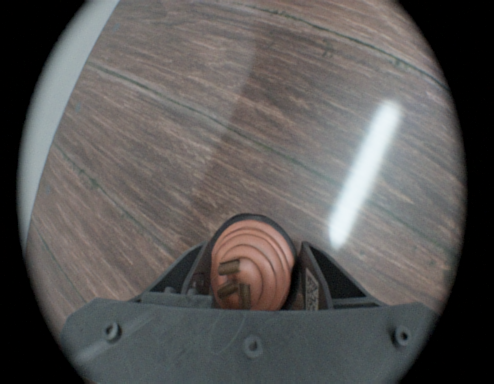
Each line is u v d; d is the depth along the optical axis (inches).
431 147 5.38
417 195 5.38
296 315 1.99
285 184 6.45
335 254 5.84
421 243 5.21
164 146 7.83
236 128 7.11
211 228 6.94
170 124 7.88
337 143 6.17
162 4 8.93
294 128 6.57
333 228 5.94
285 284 4.49
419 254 5.20
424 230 5.23
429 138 5.42
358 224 5.76
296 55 6.83
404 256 5.31
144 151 8.07
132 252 7.70
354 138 6.05
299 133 6.51
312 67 6.64
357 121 6.07
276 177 6.55
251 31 7.42
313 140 6.37
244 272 4.11
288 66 6.87
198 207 7.16
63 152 9.64
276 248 4.60
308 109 6.52
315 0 6.88
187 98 7.81
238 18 7.65
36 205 10.00
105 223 8.24
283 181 6.48
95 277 8.11
